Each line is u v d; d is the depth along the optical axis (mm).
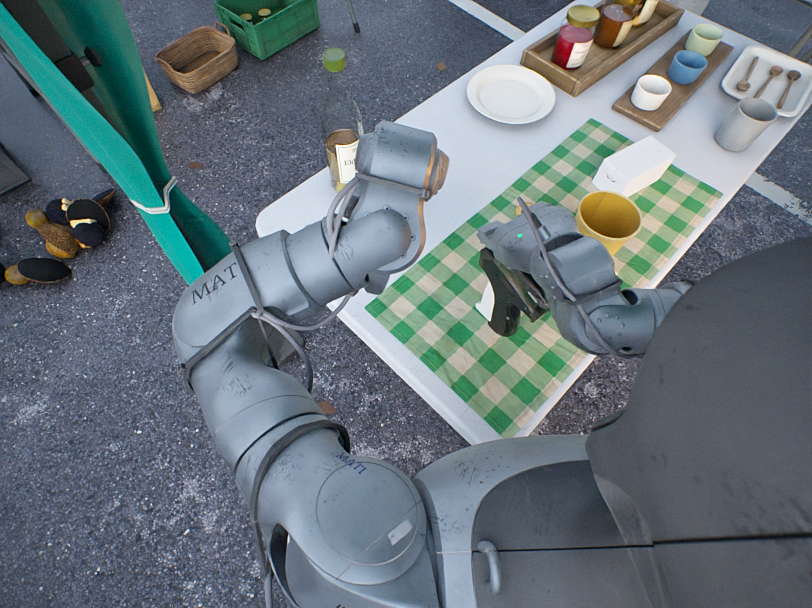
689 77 948
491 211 812
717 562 84
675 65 949
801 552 72
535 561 204
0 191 1755
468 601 206
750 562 78
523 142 897
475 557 213
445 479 247
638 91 907
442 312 713
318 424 262
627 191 804
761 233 1725
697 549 89
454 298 726
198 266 933
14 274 1515
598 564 183
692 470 91
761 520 77
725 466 84
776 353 83
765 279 93
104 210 1647
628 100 940
